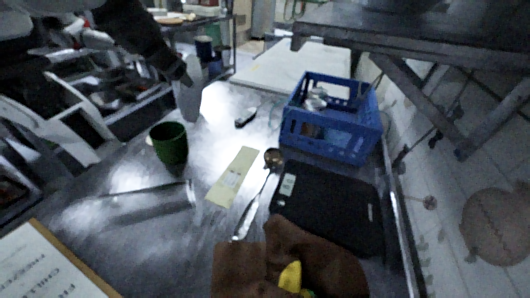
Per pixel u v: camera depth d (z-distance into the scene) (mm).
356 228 367
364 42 186
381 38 179
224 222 377
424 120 412
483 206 234
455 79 352
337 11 302
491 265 207
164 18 1819
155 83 1802
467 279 227
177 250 334
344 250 299
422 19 294
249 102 754
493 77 273
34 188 1167
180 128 482
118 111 1506
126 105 1580
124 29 334
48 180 1401
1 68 504
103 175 444
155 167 472
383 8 335
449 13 439
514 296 180
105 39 746
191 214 386
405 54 233
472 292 217
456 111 326
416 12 327
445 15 389
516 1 273
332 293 281
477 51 161
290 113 489
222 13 2470
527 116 216
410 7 318
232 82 936
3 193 1104
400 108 548
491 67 213
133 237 345
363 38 184
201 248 339
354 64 1878
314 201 407
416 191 368
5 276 286
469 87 313
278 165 493
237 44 4460
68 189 410
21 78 548
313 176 460
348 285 280
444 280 256
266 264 306
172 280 301
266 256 304
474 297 214
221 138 574
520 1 266
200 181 449
